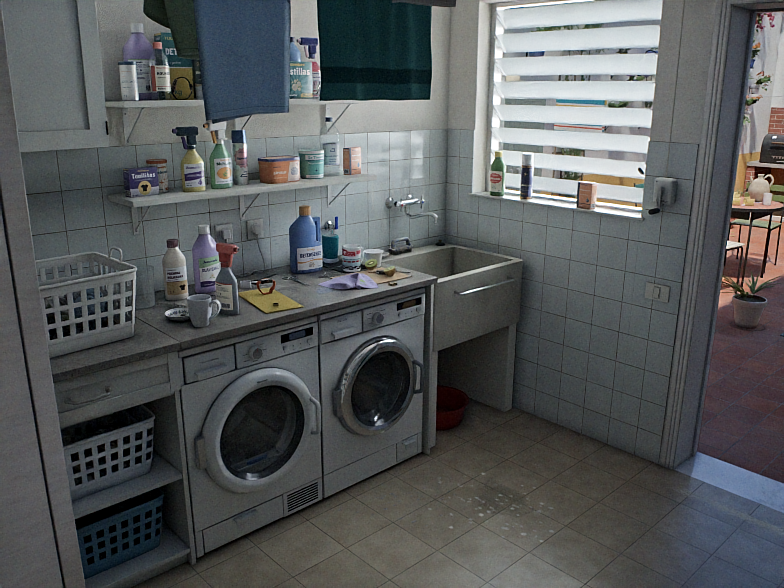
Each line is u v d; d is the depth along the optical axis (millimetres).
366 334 2948
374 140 3512
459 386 4051
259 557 2625
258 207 3130
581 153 6804
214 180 2777
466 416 3780
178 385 2358
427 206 3877
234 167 2898
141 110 2512
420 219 3861
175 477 2452
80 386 2124
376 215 3630
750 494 3033
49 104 2157
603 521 2850
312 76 3076
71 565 622
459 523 2840
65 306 2139
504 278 3518
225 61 1619
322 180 3062
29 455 574
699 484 3115
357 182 3495
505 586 2473
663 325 3135
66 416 2112
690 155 2895
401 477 3181
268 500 2778
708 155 2837
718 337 4995
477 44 3606
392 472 3222
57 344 2157
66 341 2176
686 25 2808
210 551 2656
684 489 3074
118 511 2664
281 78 1730
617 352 3338
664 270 3081
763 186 6353
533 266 3609
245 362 2547
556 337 3587
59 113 2183
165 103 2488
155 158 2754
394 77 2140
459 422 3671
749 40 2809
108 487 2368
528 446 3460
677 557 2621
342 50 1985
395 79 2144
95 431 2655
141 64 2532
